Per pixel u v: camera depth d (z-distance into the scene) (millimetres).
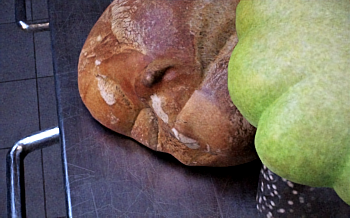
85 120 732
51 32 807
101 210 670
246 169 694
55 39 799
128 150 709
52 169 1857
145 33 674
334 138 343
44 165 1865
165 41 666
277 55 356
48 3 835
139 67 670
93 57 702
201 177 689
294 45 355
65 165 701
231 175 690
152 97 671
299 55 353
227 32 668
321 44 353
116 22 695
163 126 681
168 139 686
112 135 720
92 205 673
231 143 654
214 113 651
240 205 670
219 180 687
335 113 343
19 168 788
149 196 678
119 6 709
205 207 670
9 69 2060
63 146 714
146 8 685
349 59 348
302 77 350
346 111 343
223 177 689
